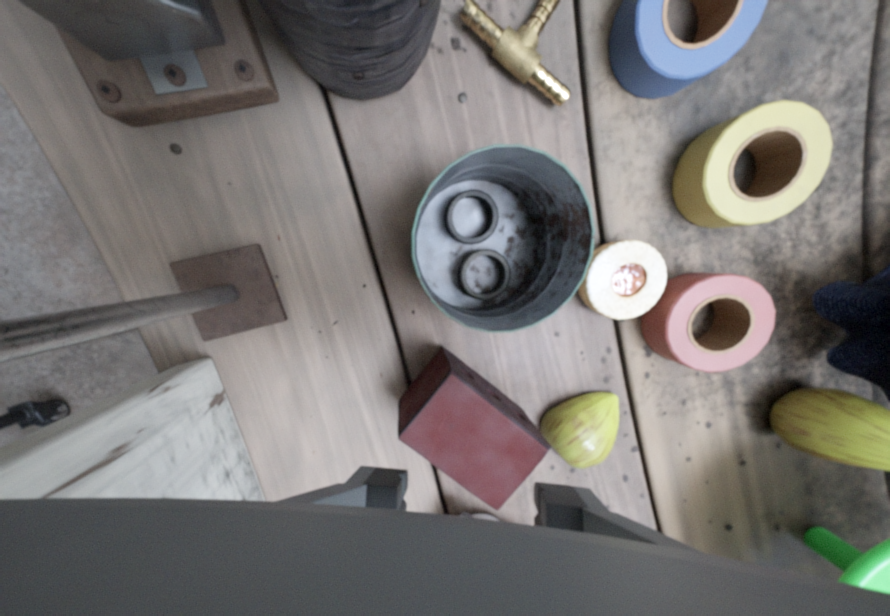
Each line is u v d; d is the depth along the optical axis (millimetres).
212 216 220
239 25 188
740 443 274
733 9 201
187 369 211
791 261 251
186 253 223
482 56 216
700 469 276
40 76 204
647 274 229
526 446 205
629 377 261
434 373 218
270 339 235
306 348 238
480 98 219
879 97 238
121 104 190
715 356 234
